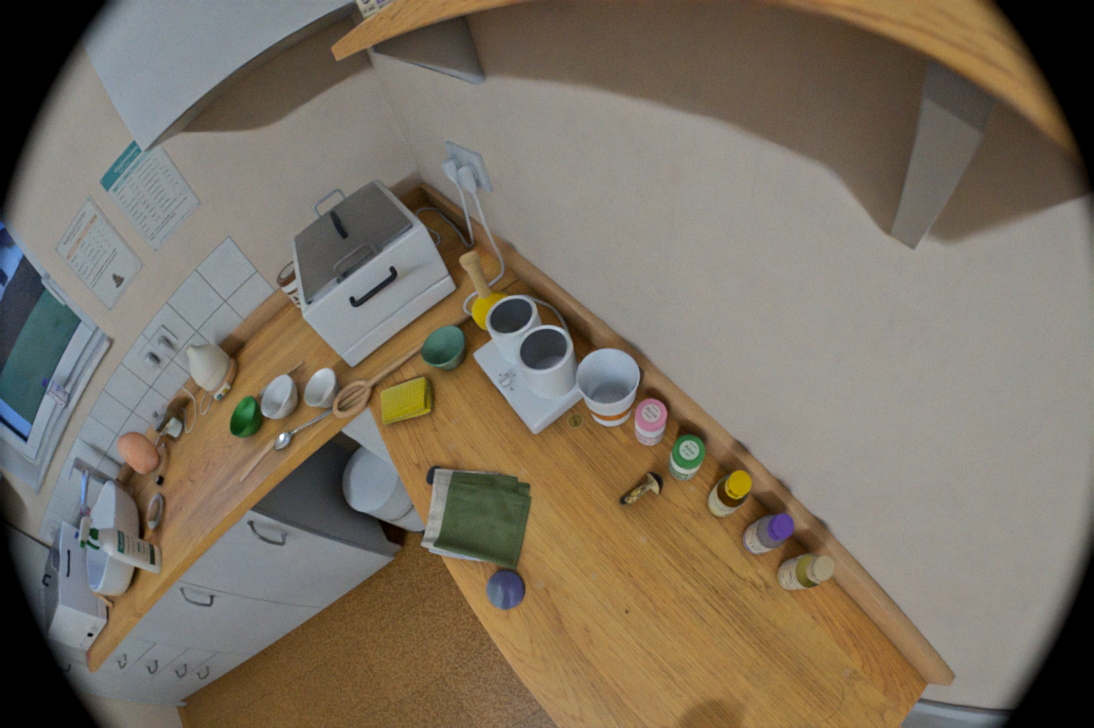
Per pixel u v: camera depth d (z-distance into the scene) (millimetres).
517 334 582
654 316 477
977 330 122
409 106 729
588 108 316
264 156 714
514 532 518
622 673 386
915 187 81
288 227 886
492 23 316
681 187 294
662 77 225
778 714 297
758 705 314
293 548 873
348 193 952
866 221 166
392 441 648
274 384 750
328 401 697
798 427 341
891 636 289
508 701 1009
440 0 115
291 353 860
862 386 237
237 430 722
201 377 775
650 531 485
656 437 528
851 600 350
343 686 1075
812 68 132
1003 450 120
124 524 558
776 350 314
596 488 535
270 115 655
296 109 694
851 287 204
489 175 630
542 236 616
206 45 296
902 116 105
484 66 394
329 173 875
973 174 85
